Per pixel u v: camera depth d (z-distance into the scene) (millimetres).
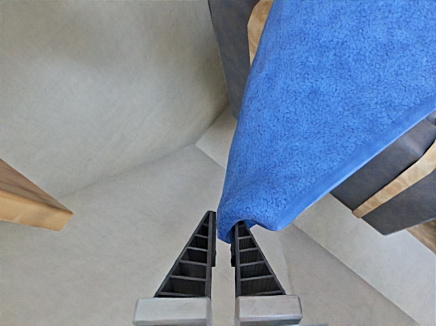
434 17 142
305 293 711
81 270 478
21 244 454
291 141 142
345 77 143
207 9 533
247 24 353
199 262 143
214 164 820
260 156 146
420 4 142
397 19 142
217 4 358
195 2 499
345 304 764
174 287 128
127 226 567
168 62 538
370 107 141
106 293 477
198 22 535
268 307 117
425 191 402
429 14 142
